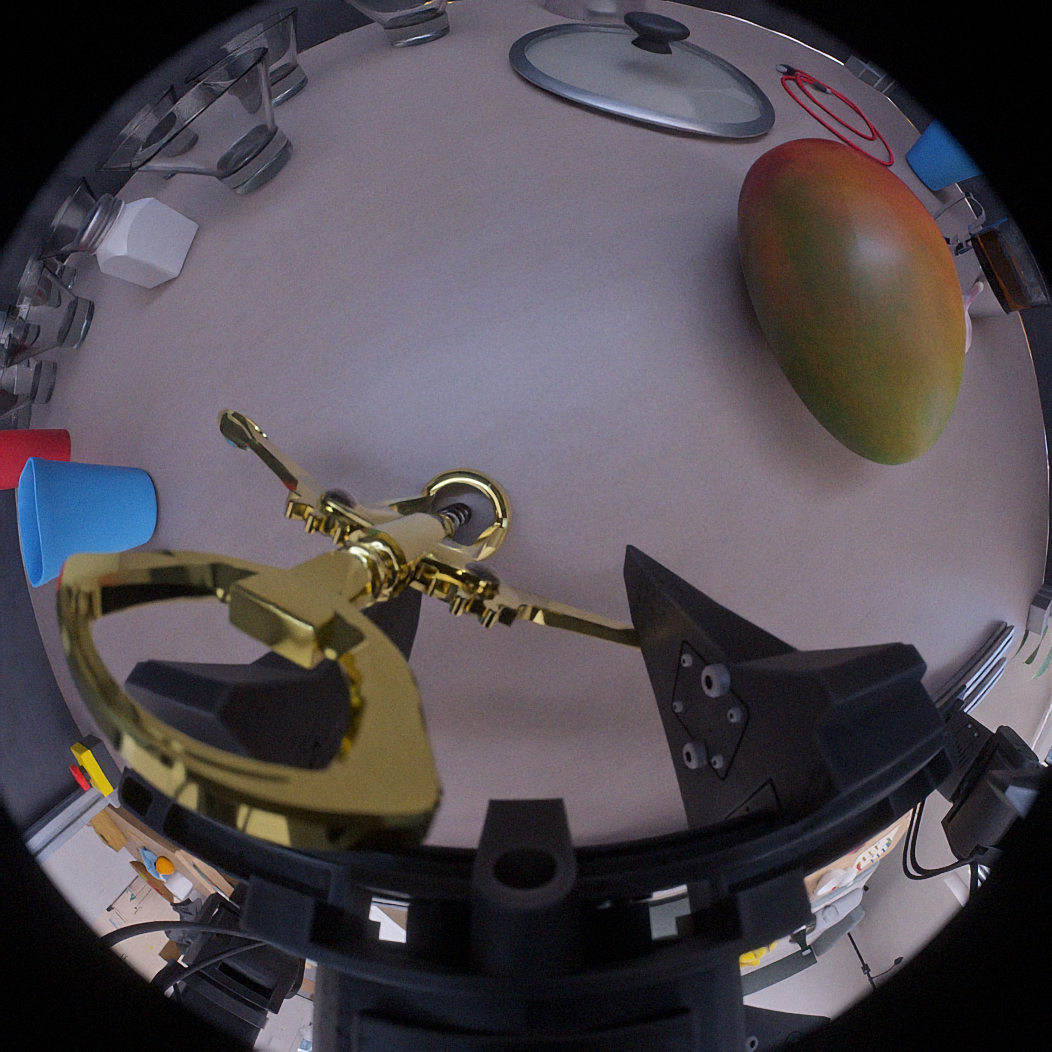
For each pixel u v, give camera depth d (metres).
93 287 0.155
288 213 0.145
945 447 0.136
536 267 0.145
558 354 0.150
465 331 0.151
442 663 0.171
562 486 0.157
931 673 0.155
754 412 0.147
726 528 0.155
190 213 0.145
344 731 0.067
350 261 0.149
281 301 0.153
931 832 0.625
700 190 0.132
